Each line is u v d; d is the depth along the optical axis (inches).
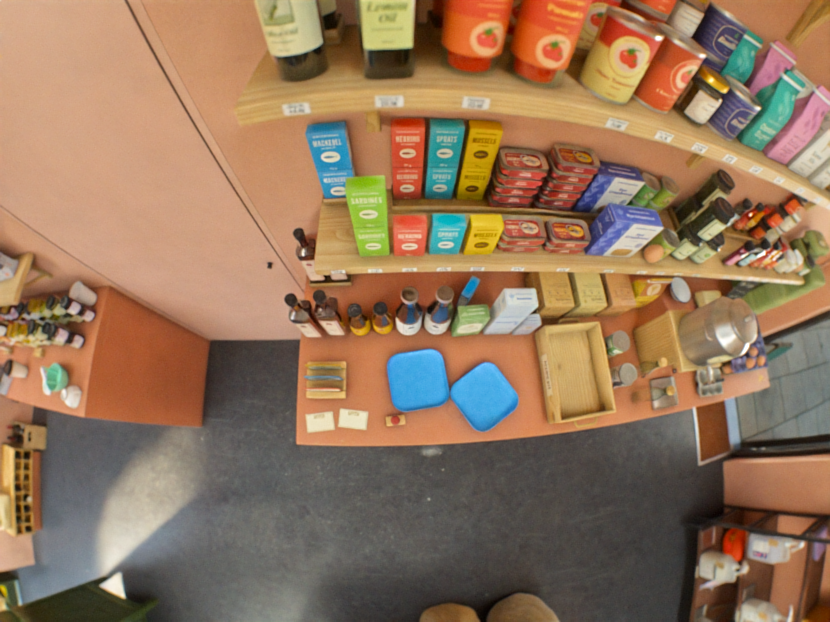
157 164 22.15
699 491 62.58
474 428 35.15
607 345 36.51
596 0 9.44
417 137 21.30
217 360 76.47
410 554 61.63
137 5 9.40
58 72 10.74
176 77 15.04
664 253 25.60
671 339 31.99
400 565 60.69
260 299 53.31
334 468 68.35
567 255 26.57
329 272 26.57
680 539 58.32
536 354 39.02
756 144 11.39
